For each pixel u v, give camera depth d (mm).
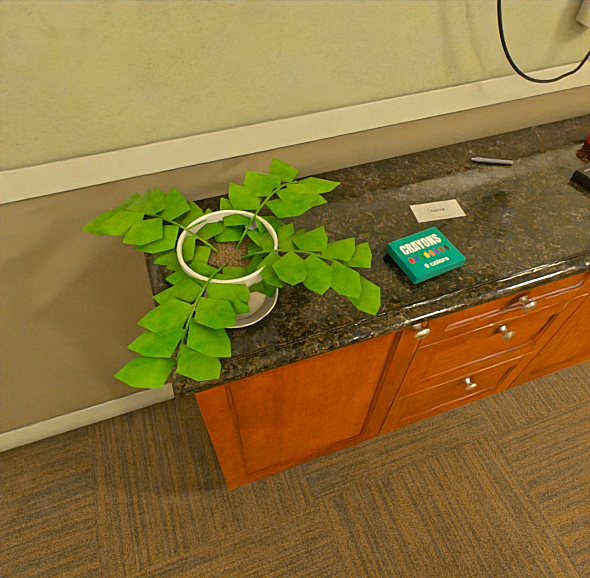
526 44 918
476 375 1206
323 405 1014
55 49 645
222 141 841
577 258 844
